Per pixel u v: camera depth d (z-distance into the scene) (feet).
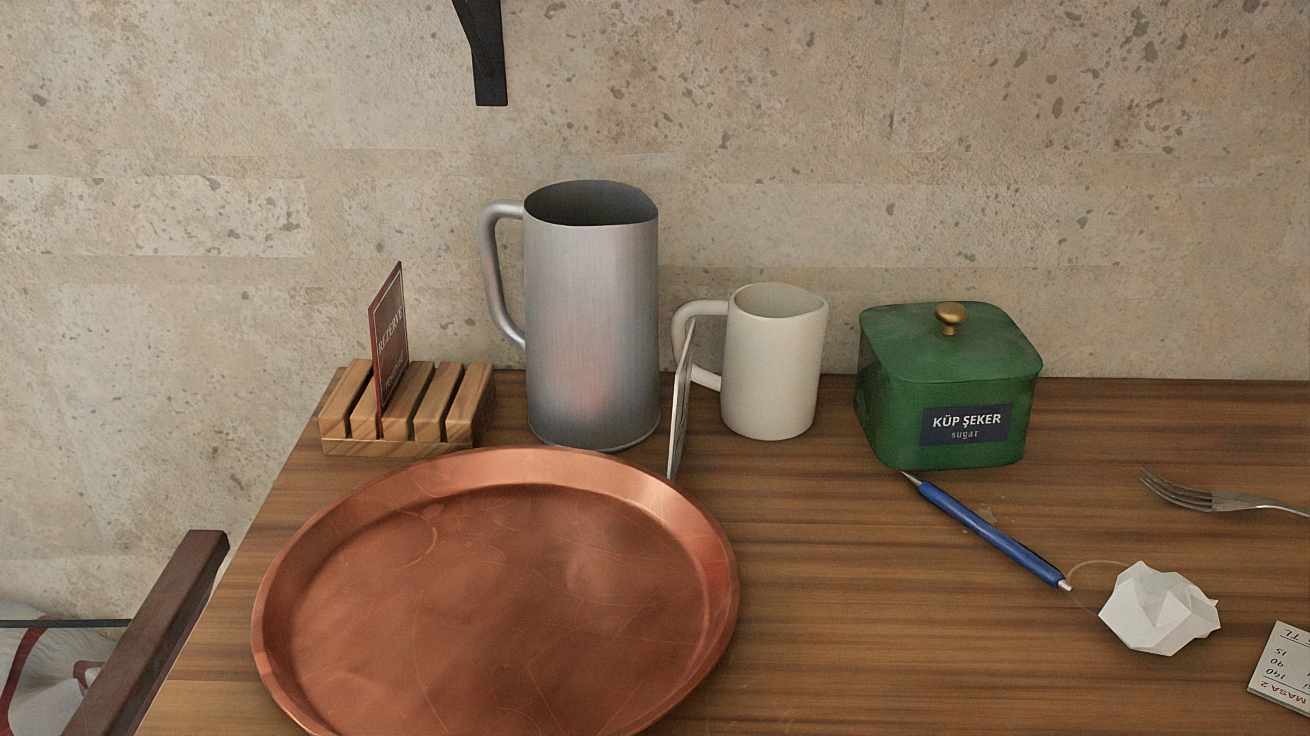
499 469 2.470
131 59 2.570
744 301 2.645
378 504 2.366
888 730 1.895
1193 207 2.660
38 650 3.290
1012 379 2.427
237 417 3.053
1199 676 1.996
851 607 2.151
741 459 2.572
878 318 2.631
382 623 2.101
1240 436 2.643
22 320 2.928
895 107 2.568
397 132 2.635
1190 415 2.721
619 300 2.401
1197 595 2.052
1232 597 2.170
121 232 2.790
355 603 2.148
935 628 2.102
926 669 2.013
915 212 2.690
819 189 2.670
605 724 1.891
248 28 2.526
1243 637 2.078
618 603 2.145
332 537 2.277
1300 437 2.638
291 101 2.606
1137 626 2.023
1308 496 2.443
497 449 2.472
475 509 2.396
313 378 2.982
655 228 2.370
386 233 2.766
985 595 2.178
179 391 3.017
